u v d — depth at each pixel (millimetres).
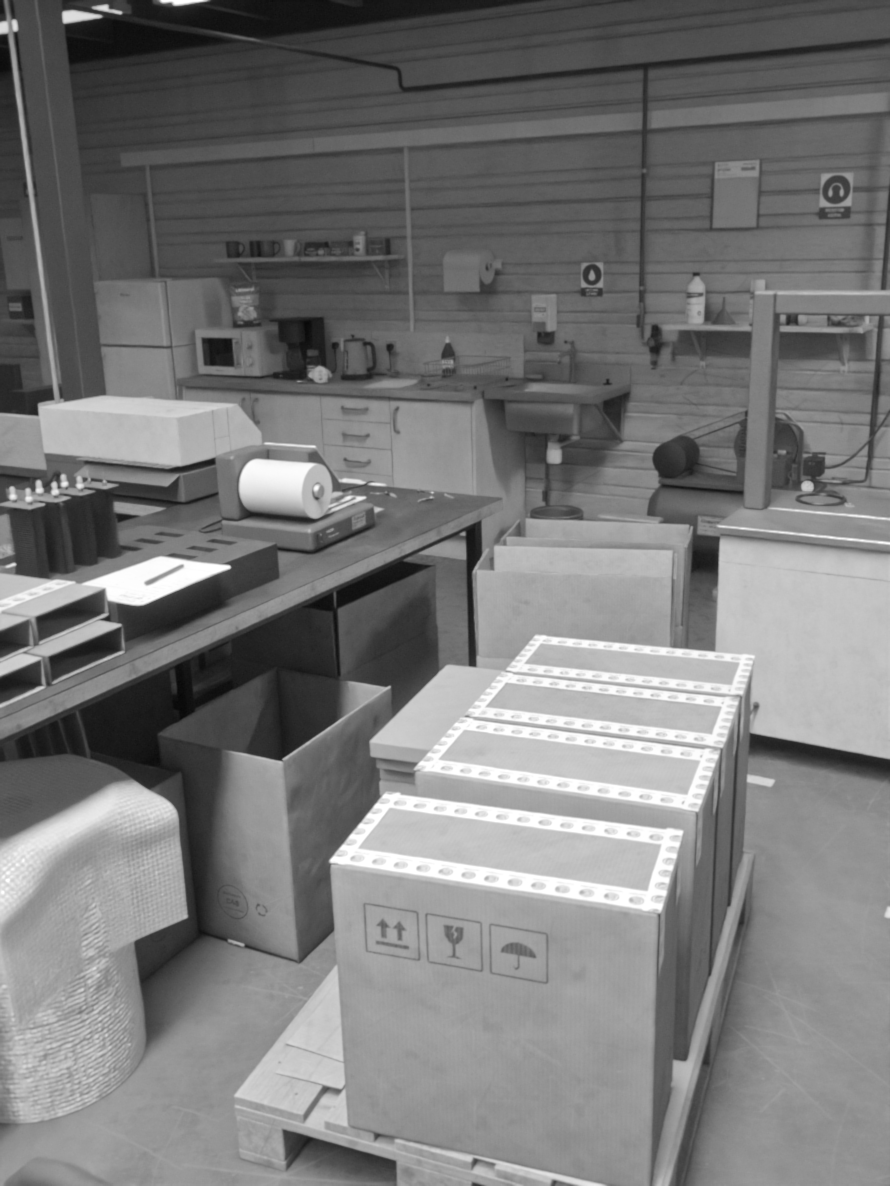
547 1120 1916
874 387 5300
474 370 6375
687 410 5834
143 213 7240
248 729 3096
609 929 1773
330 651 3136
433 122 6114
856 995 2603
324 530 3065
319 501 3079
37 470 4943
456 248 6243
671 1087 2134
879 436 5399
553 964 1823
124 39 6904
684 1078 2156
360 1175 2144
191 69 6803
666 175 5574
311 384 6277
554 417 5725
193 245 7145
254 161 6760
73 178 4272
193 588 2571
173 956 2808
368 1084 2015
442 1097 1971
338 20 6158
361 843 1970
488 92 5917
